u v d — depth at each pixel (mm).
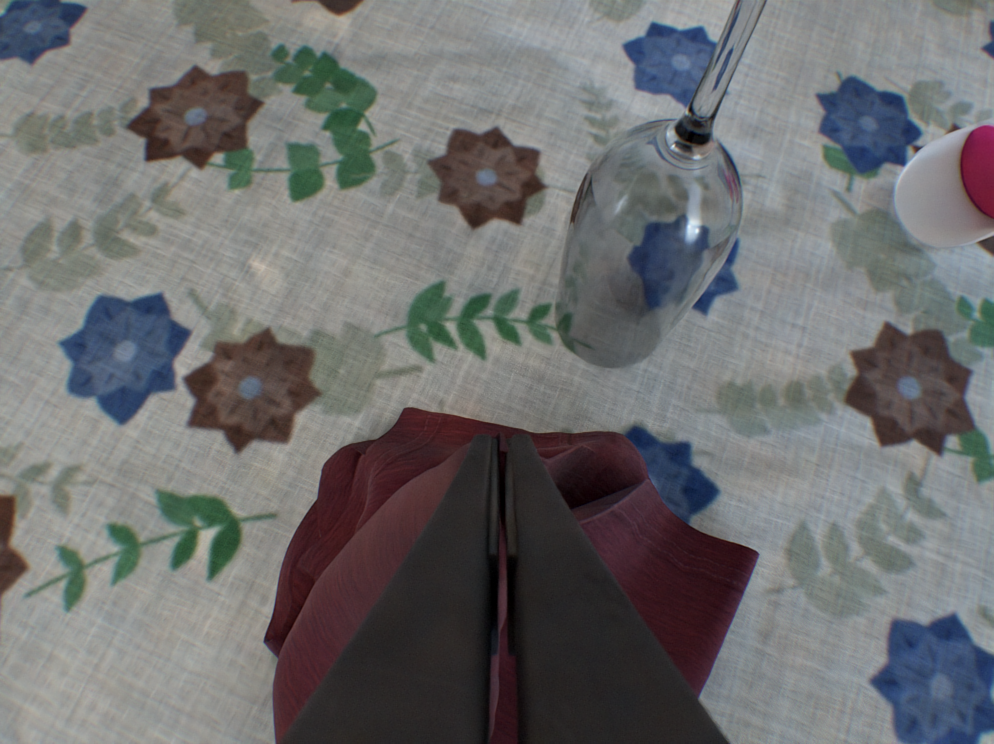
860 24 443
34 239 360
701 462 336
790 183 395
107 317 347
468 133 395
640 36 427
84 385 334
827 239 383
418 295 359
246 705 290
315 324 351
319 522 303
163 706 288
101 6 417
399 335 351
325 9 423
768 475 336
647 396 346
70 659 292
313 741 63
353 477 308
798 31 437
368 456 303
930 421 349
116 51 405
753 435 342
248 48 409
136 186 373
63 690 287
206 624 300
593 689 70
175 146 383
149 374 337
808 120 412
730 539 324
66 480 318
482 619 85
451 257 367
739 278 372
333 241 367
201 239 364
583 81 412
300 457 327
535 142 395
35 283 351
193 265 359
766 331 362
